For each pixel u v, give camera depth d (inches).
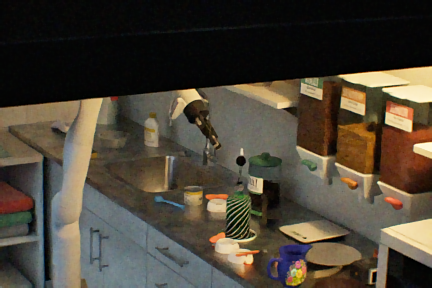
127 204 169.05
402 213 139.92
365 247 153.87
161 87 40.90
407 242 125.76
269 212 164.16
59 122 208.05
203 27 37.97
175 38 40.57
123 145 199.94
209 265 151.86
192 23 37.69
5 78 37.34
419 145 130.85
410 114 134.15
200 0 37.64
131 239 172.88
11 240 198.92
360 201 148.79
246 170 184.34
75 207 138.72
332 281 136.86
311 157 153.99
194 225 160.30
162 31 37.16
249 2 38.73
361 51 45.48
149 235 167.14
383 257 129.87
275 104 157.53
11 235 199.58
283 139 173.68
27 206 200.20
